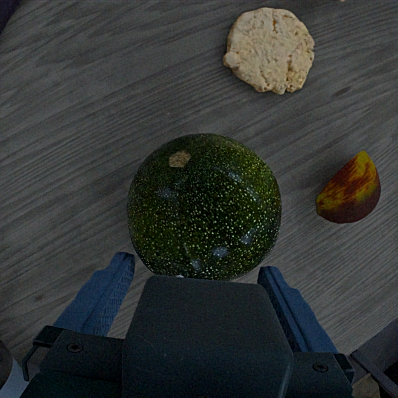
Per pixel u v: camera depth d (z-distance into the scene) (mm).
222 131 244
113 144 224
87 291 142
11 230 217
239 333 64
